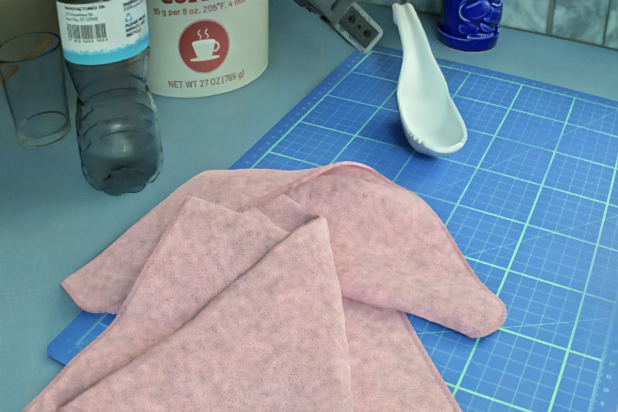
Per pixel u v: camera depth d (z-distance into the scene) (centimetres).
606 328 39.4
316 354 36.3
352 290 41.1
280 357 36.3
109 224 48.7
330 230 45.7
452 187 50.9
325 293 39.2
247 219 42.9
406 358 38.0
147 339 39.3
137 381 34.8
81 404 33.7
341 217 46.1
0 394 36.5
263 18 63.5
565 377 36.7
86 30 43.6
